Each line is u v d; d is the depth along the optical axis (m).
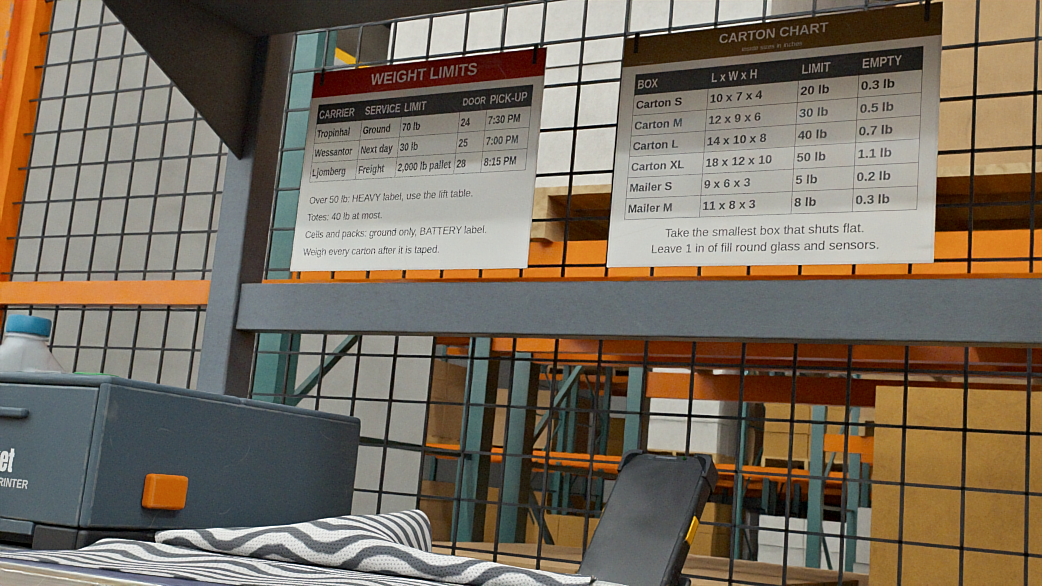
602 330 1.065
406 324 1.166
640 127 1.083
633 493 0.959
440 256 1.160
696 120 1.058
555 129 1.290
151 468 0.778
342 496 0.955
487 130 1.162
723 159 1.039
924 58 0.973
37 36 1.726
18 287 1.629
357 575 0.641
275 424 0.884
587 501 1.191
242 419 0.853
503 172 1.144
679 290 1.037
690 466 0.957
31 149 1.691
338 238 1.224
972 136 1.082
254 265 1.295
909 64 0.978
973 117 1.084
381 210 1.204
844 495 1.075
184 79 1.229
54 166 1.661
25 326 1.272
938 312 0.932
